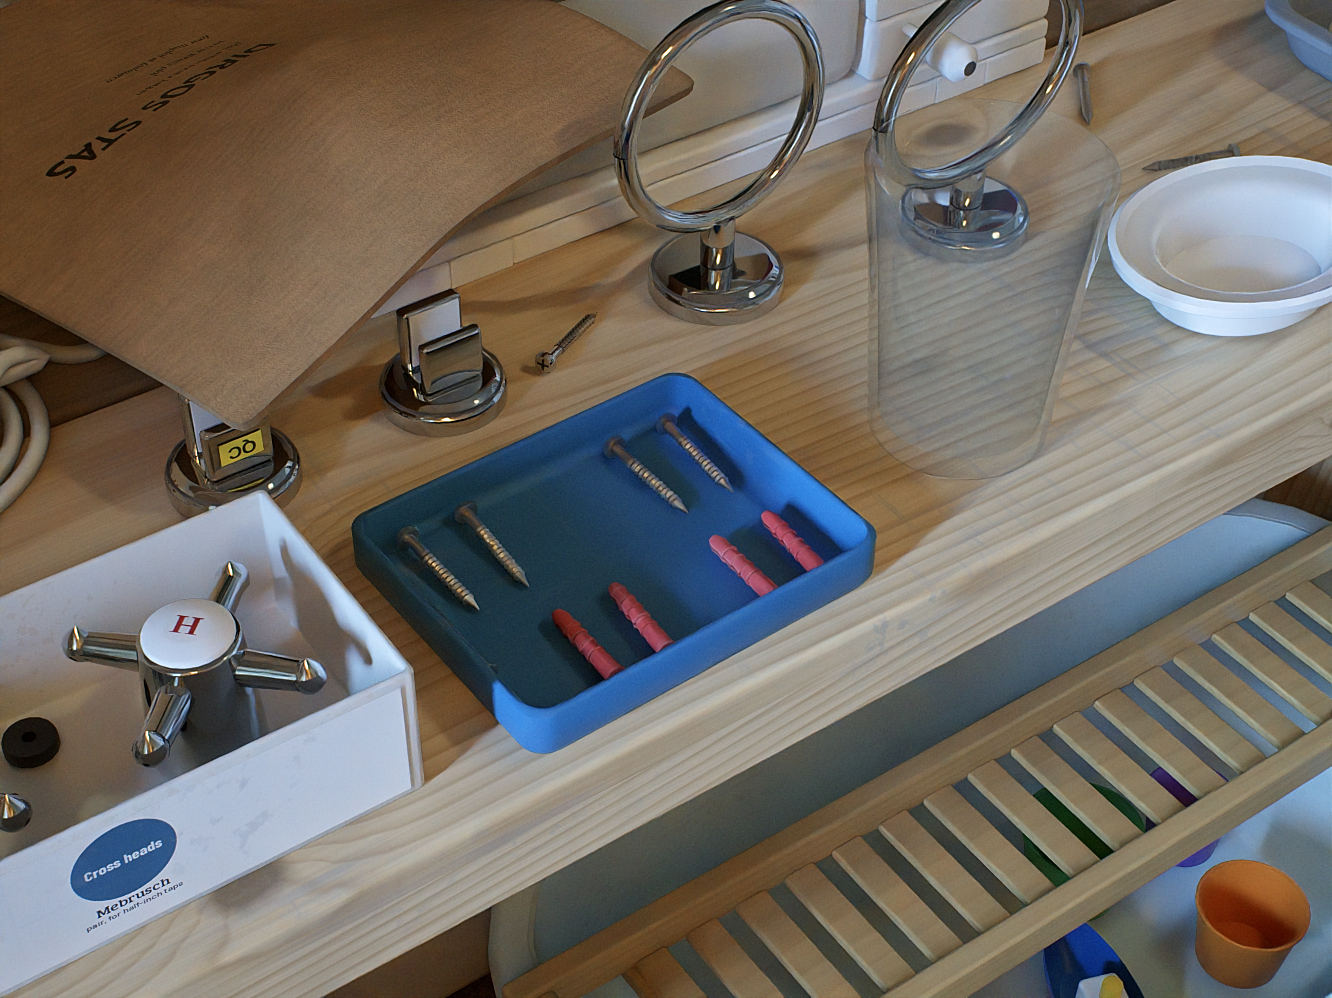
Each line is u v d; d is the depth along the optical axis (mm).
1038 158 809
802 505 648
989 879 1535
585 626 613
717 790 1406
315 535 645
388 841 556
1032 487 666
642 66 666
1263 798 1305
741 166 792
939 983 1182
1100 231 773
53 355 702
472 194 668
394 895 556
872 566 627
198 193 690
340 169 678
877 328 727
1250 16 895
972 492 664
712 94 764
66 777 568
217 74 749
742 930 1484
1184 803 1572
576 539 640
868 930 1237
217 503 642
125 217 695
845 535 635
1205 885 1465
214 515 585
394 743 551
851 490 664
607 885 1353
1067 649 1565
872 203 785
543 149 686
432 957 1417
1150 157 811
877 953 1225
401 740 552
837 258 758
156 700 537
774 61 773
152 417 686
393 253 656
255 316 650
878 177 798
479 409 680
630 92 668
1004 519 654
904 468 672
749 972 1214
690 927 1234
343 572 633
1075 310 736
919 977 1185
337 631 578
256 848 542
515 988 1176
